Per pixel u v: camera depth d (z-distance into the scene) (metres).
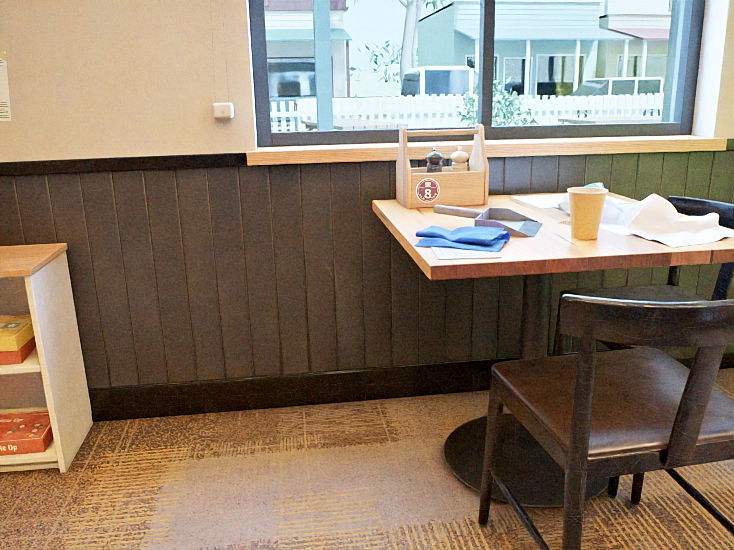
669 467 1.140
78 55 1.834
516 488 1.702
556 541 1.529
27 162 1.879
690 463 1.130
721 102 2.149
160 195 1.979
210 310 2.103
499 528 1.582
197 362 2.147
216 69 1.899
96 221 1.973
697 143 2.146
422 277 2.174
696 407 1.075
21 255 1.812
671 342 0.997
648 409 1.219
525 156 2.107
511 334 2.282
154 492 1.754
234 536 1.573
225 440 2.018
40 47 1.814
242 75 1.914
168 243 2.024
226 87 1.917
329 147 2.029
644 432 1.141
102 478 1.822
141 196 1.972
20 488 1.776
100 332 2.072
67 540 1.562
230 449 1.965
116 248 2.004
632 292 1.922
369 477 1.808
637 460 1.122
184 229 2.018
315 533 1.579
